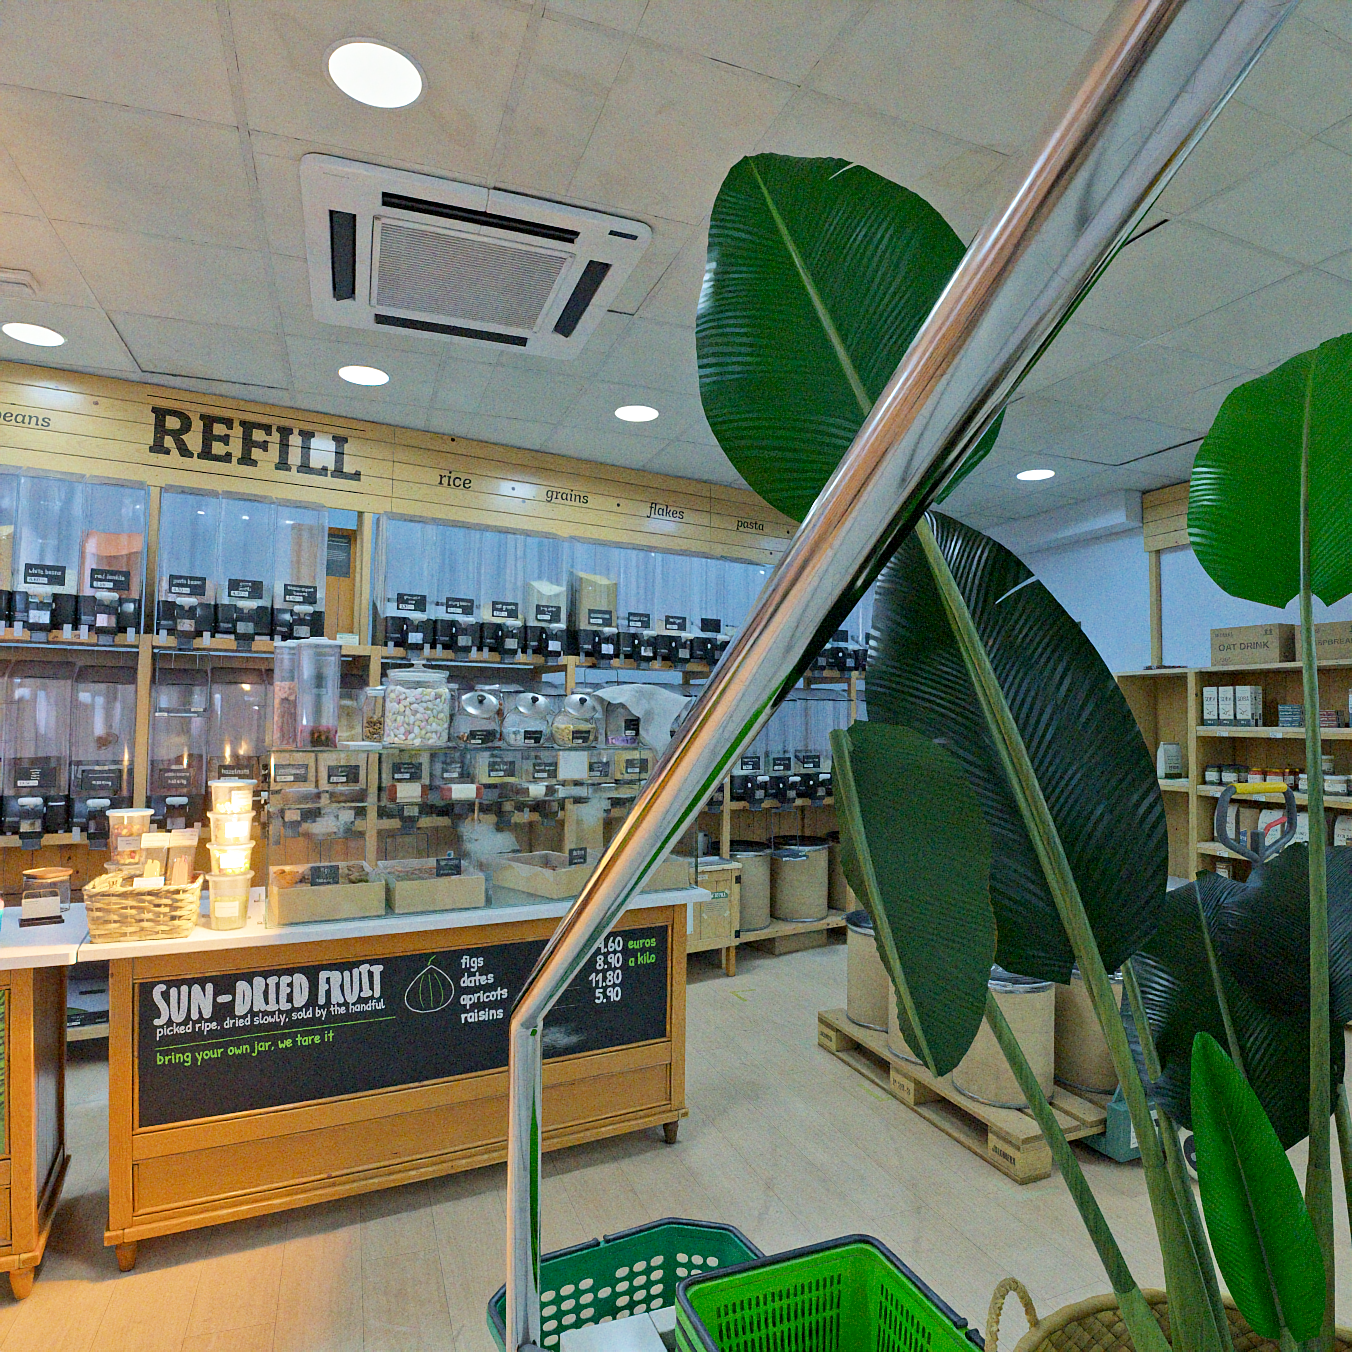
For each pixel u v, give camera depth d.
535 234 2.388
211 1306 1.863
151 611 3.502
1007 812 0.630
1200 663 4.733
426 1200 2.344
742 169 0.710
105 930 1.961
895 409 0.317
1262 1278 0.478
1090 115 0.231
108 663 3.562
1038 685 0.645
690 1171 2.533
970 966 0.459
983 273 0.272
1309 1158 0.538
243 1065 2.115
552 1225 2.241
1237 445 0.762
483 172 2.143
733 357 0.669
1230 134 1.920
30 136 1.951
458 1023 2.384
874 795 0.501
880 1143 2.709
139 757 3.228
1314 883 0.578
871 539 0.356
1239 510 0.716
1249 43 0.208
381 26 1.657
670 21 1.650
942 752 0.511
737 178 0.708
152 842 2.179
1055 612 0.665
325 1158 2.197
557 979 0.860
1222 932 0.706
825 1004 4.067
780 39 1.692
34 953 1.854
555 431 4.166
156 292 2.748
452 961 2.384
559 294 2.725
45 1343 1.705
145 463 3.507
